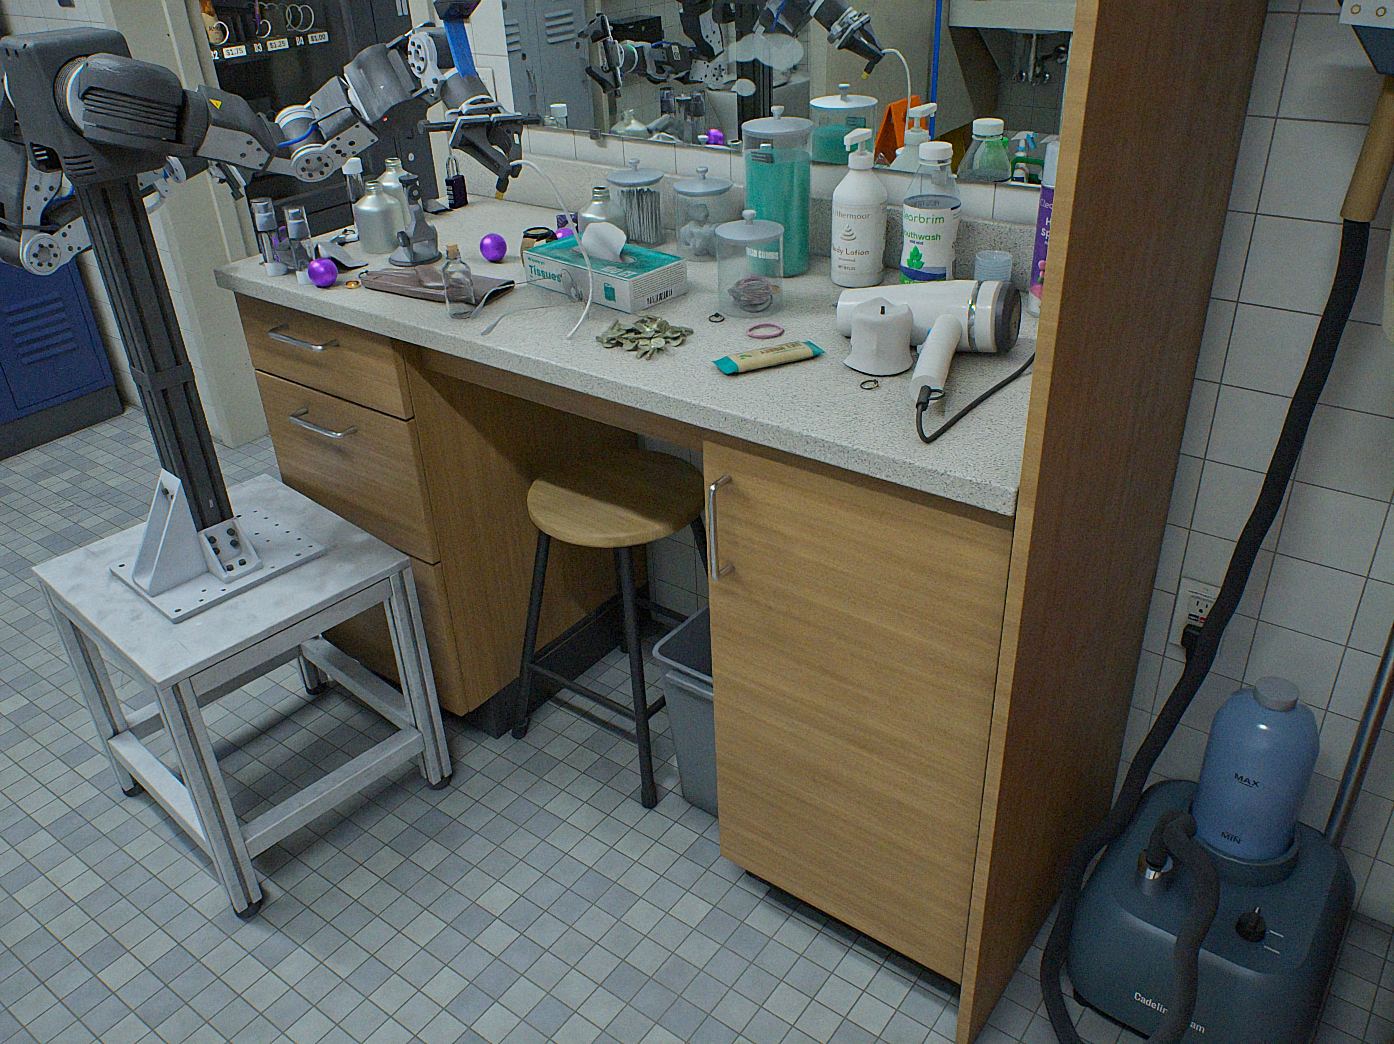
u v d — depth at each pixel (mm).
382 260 1821
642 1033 1566
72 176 1396
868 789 1439
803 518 1307
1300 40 1266
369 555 1780
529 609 1971
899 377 1336
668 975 1645
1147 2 952
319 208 3425
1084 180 949
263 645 1629
